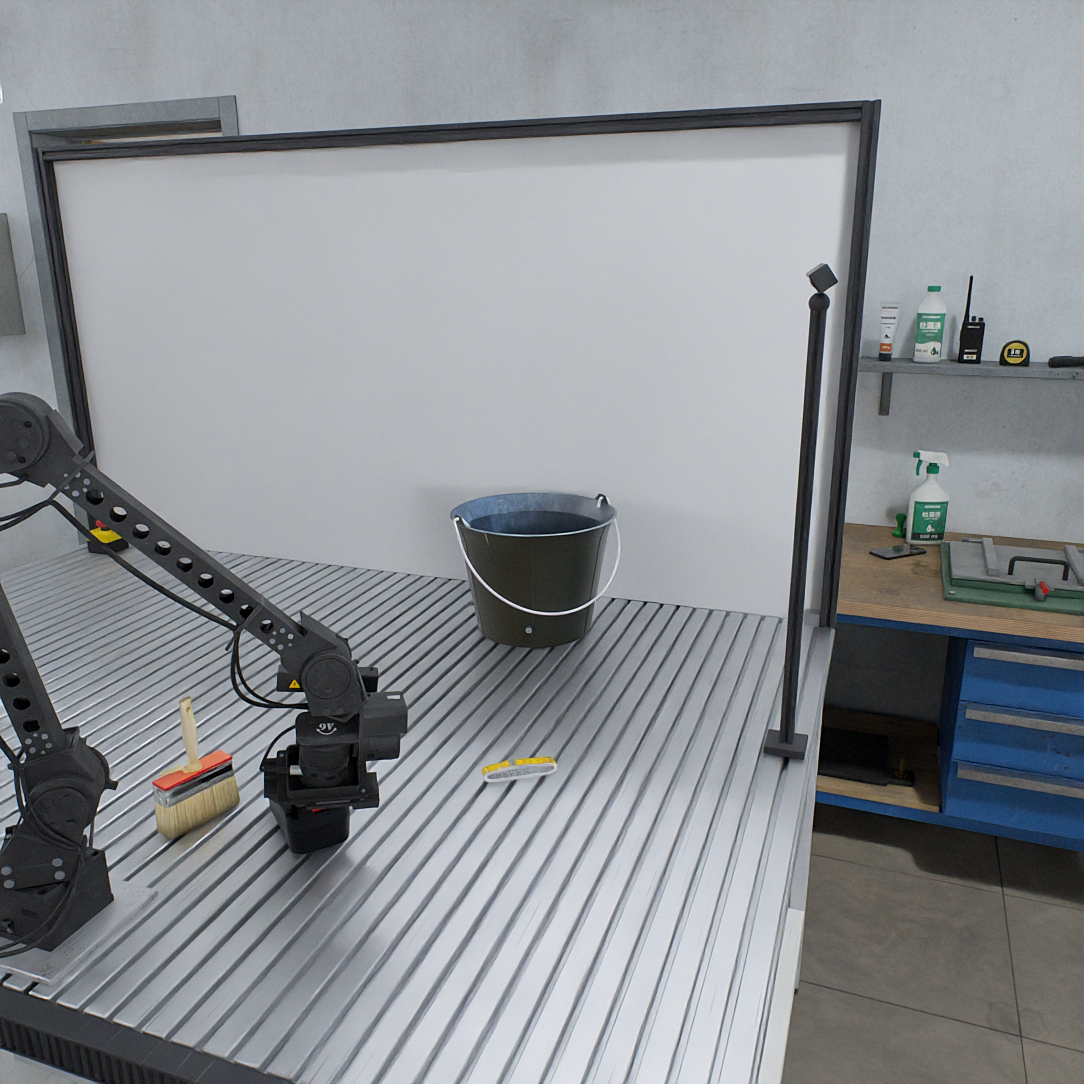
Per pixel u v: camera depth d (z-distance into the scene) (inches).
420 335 79.87
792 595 52.69
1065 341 101.63
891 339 103.62
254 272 83.68
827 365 69.41
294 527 89.78
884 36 100.00
